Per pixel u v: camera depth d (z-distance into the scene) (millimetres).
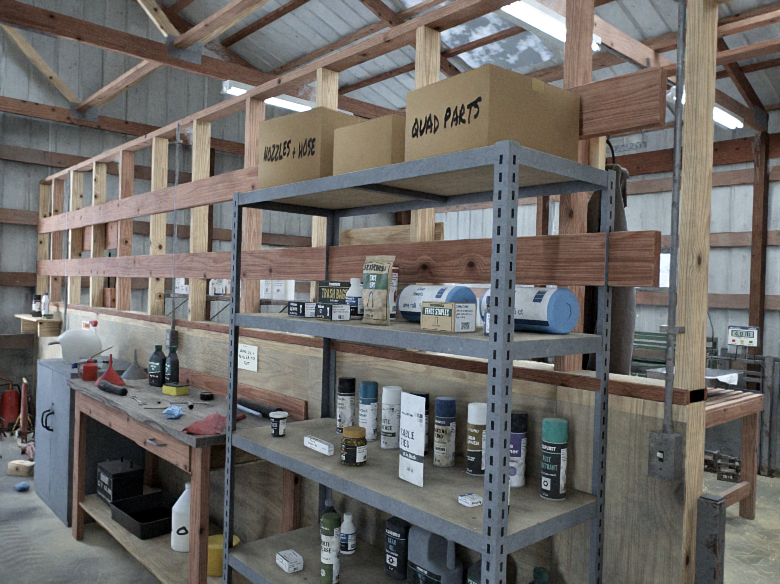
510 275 1333
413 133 1619
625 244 1572
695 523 1530
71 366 3951
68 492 3684
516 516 1471
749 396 4087
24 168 6161
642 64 4236
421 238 2200
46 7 6251
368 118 5793
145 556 2845
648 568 1542
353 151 1822
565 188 1725
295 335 2727
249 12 4933
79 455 3516
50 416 3987
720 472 5055
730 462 5206
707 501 1471
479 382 1952
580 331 1785
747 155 6016
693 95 1490
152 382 3418
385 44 2364
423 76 2185
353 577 2047
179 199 3593
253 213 3113
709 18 1503
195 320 3563
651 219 6818
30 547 3407
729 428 5446
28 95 6179
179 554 2877
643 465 1556
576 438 1696
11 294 6116
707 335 6363
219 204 7576
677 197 1479
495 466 1330
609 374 1718
